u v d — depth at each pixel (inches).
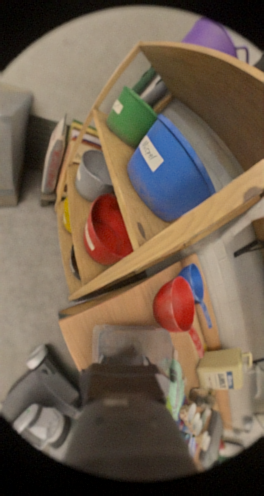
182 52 4.45
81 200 27.46
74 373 23.28
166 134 8.92
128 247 28.72
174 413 6.11
